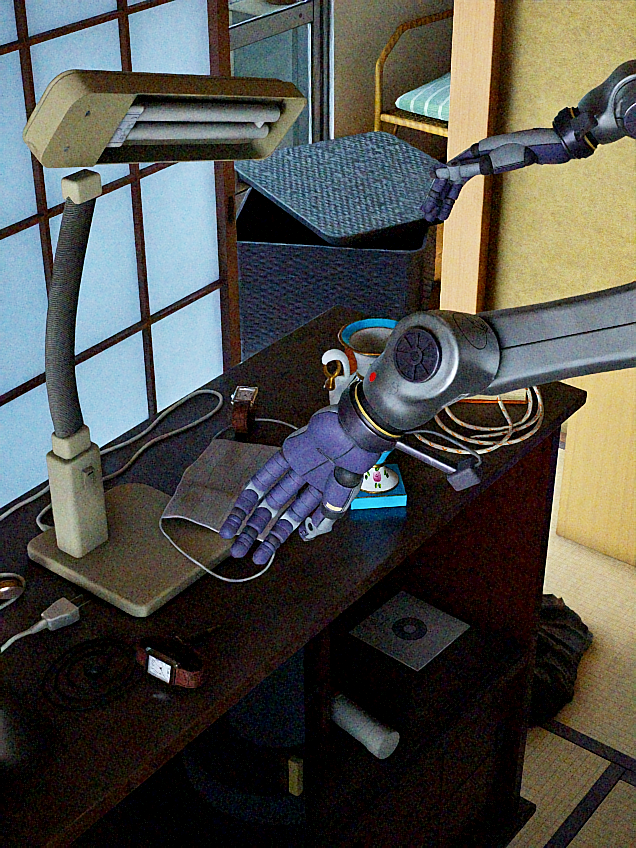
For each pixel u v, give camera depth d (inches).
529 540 68.37
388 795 63.15
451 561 72.51
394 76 172.60
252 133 53.29
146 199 90.34
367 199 140.73
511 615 71.43
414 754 65.32
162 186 91.18
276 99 53.97
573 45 113.29
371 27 165.17
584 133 61.63
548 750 96.02
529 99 118.15
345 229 134.26
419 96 164.51
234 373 66.13
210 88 49.22
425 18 168.72
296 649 49.99
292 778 54.85
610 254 119.77
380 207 138.89
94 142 46.43
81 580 51.76
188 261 95.93
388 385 43.96
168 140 51.29
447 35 179.39
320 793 63.24
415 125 164.02
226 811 62.33
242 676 47.99
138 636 49.82
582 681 101.99
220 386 65.08
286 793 61.97
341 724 65.96
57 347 48.41
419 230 157.16
